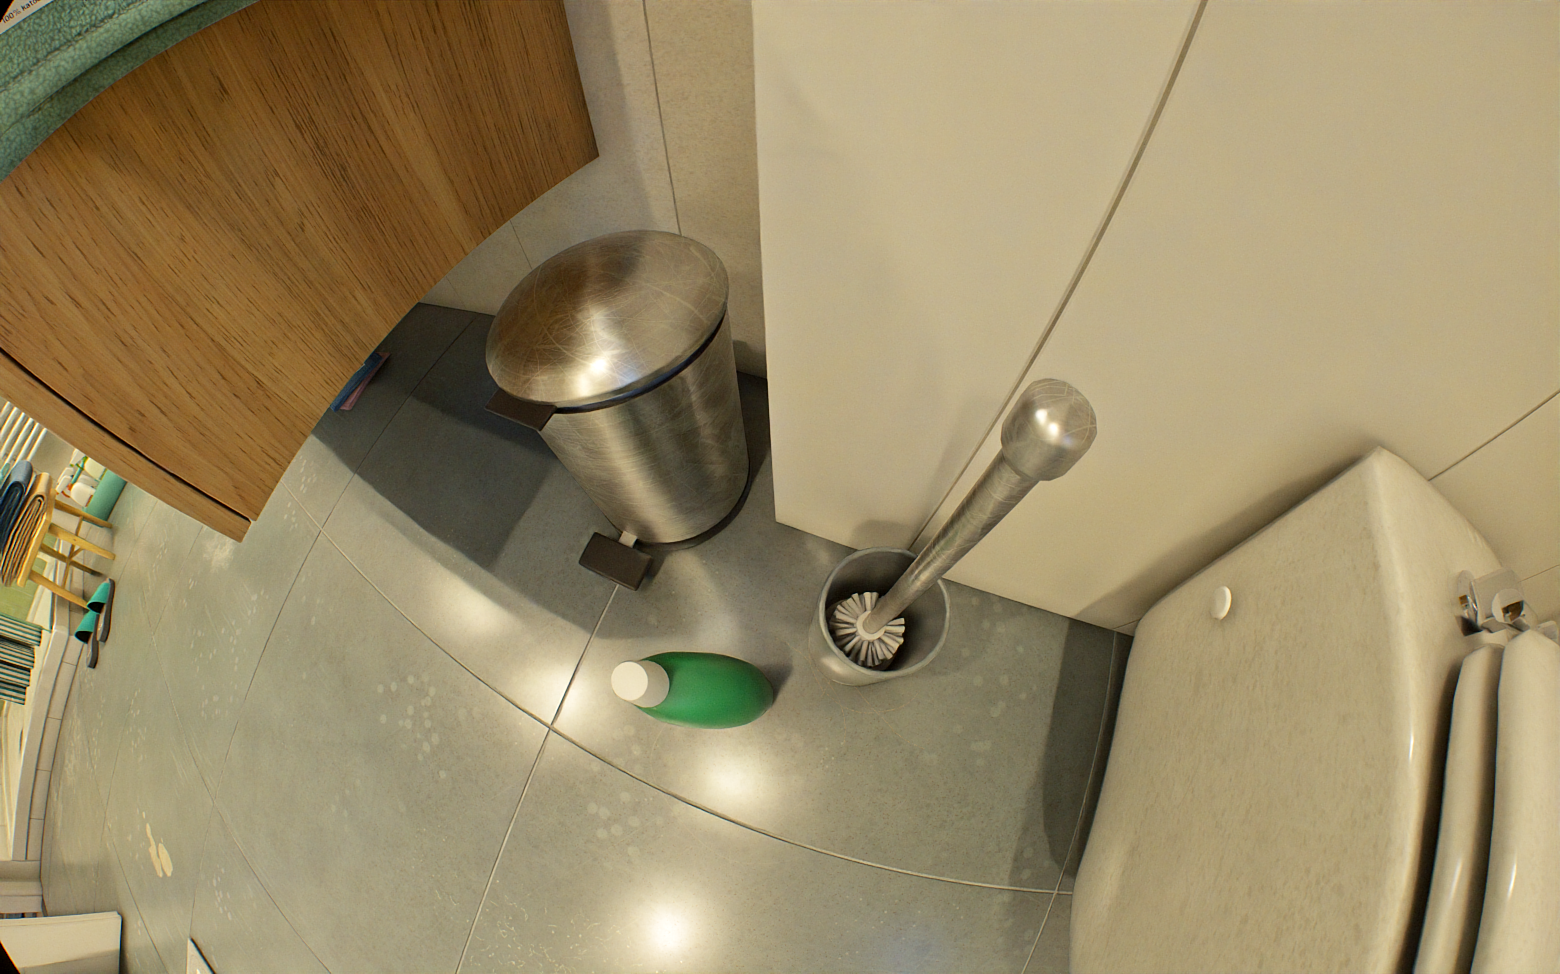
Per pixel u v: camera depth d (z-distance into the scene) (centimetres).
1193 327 13.9
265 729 31.7
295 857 23.6
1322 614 10.5
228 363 12.2
